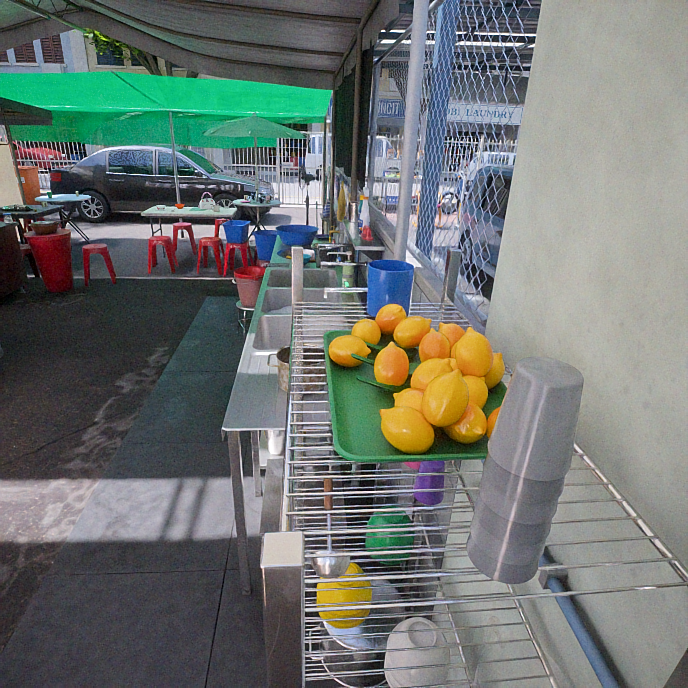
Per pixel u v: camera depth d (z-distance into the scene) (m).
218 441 2.800
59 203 8.989
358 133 3.071
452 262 1.178
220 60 4.997
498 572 0.442
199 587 1.890
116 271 6.049
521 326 0.900
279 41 3.621
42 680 1.528
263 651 1.661
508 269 0.957
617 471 0.620
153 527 2.168
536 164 0.838
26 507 2.243
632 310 0.592
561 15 0.747
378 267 1.128
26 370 3.513
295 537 0.315
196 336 4.218
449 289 1.209
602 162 0.650
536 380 0.368
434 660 0.990
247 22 3.087
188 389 3.349
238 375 1.842
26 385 3.310
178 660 1.617
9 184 7.180
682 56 0.504
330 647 1.376
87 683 1.529
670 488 0.527
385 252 2.394
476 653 1.123
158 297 5.167
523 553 0.427
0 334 4.100
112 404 3.129
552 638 0.777
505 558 0.432
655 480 0.551
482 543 0.446
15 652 1.606
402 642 1.018
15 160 7.307
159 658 1.620
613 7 0.618
